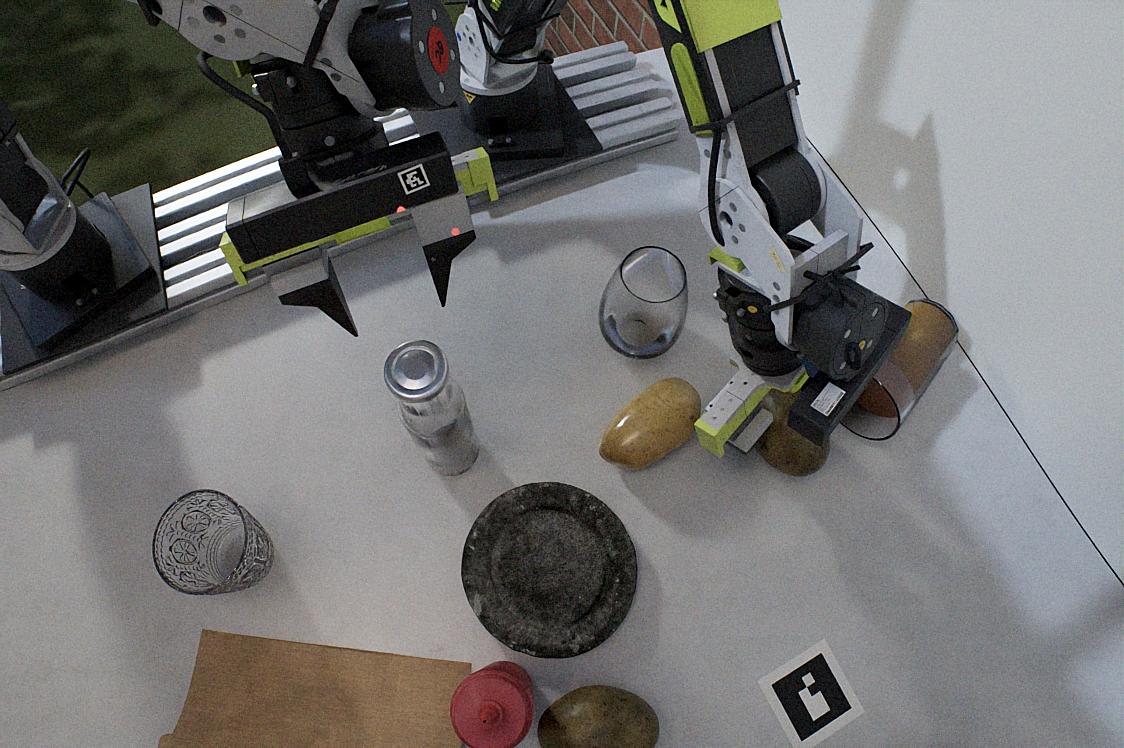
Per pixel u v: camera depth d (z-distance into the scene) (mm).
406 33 298
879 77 630
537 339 650
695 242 707
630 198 729
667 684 519
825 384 426
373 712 491
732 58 341
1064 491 591
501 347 645
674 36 338
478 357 639
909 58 583
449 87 342
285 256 398
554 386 629
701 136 374
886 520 584
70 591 524
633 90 749
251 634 520
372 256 684
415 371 422
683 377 638
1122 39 410
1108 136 440
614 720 446
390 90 317
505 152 674
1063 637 539
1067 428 565
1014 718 509
